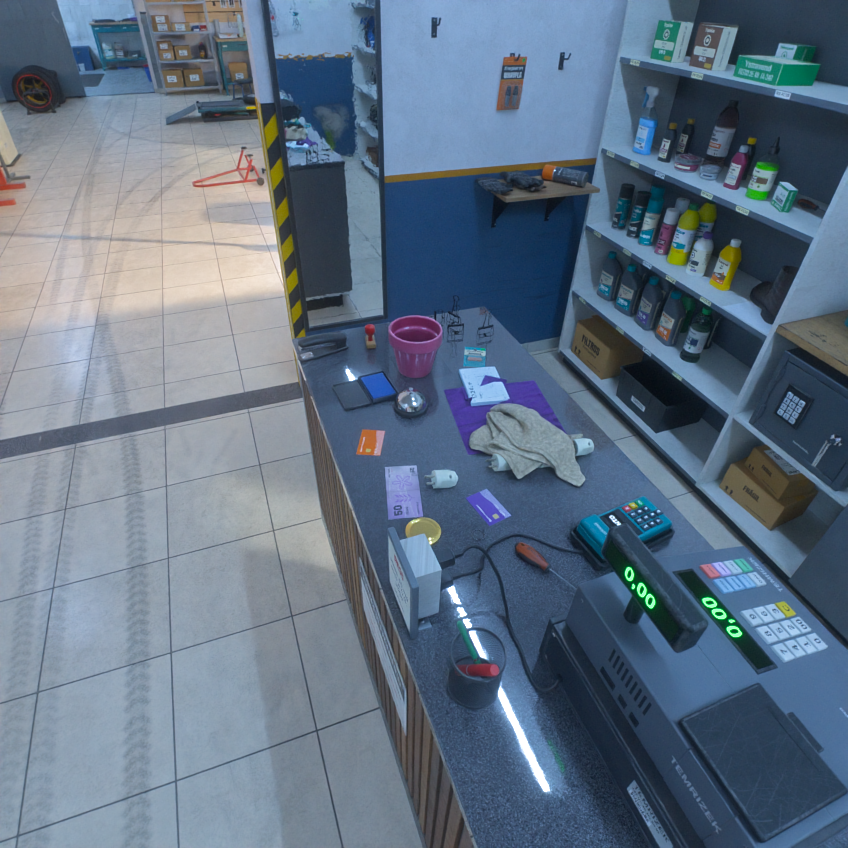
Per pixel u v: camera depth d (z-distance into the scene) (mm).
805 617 777
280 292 3825
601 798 723
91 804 1472
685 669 658
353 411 1351
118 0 11901
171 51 9335
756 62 1737
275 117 2055
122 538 2171
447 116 2277
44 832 1418
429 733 885
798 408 1807
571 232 2856
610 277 2725
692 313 2504
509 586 976
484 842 684
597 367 2910
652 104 2255
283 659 1805
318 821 1458
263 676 1759
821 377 1721
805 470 1836
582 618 757
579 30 2246
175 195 5415
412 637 890
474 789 730
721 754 573
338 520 1540
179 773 1538
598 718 732
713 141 2146
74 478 2419
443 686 837
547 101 2385
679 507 2348
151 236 4586
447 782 828
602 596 735
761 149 2077
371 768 1560
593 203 2597
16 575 2028
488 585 976
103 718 1647
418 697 908
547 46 2242
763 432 1971
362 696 1717
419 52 2092
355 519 1109
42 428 2675
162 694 1707
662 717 624
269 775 1540
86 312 3572
